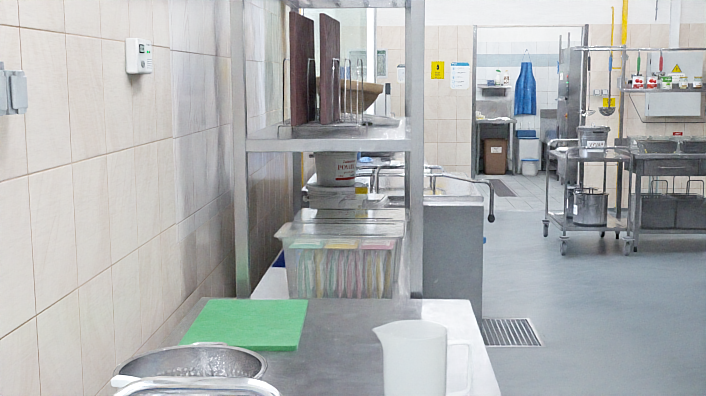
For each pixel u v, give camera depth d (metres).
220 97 3.275
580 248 7.664
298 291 2.813
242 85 2.601
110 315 2.008
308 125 2.831
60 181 1.705
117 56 2.054
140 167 2.243
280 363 2.029
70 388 1.760
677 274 6.633
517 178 13.058
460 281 4.475
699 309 5.628
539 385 4.249
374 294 2.954
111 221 2.014
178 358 1.714
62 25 1.713
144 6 2.275
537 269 6.830
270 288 3.046
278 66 4.915
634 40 9.508
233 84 2.602
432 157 9.807
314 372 1.965
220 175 3.278
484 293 6.075
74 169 1.780
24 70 1.538
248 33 3.900
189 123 2.779
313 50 3.056
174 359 1.711
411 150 2.603
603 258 7.235
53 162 1.670
